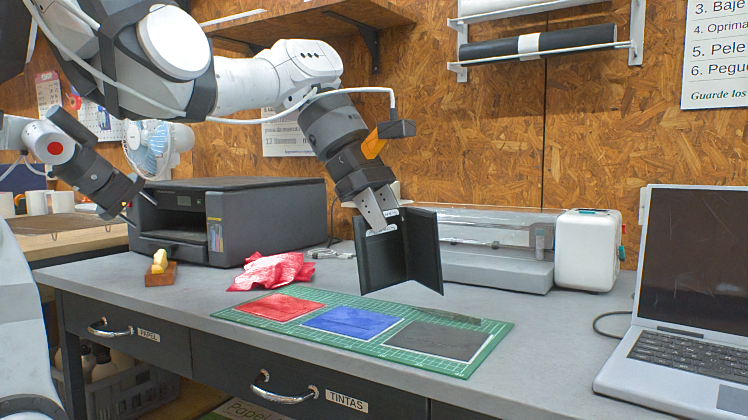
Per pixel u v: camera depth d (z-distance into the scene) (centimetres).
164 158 153.4
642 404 45.3
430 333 63.3
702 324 58.1
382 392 59.8
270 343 65.6
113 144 195.4
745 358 52.1
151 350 87.7
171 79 47.4
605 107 96.0
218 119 54.6
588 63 96.7
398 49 119.7
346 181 64.2
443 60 113.6
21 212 172.0
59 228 119.9
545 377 51.9
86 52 46.9
